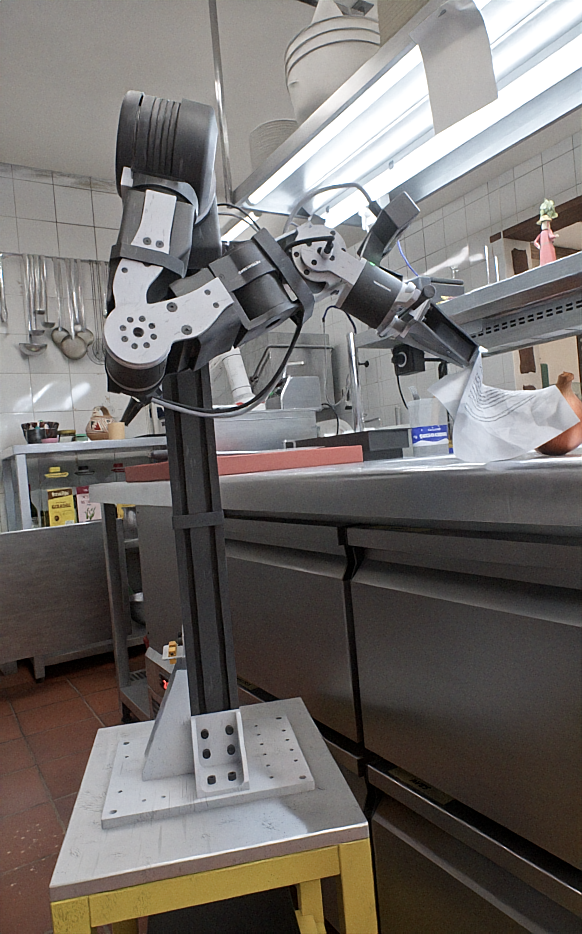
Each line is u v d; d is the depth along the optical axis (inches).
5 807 65.27
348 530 34.91
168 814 26.90
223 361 115.91
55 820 61.91
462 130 60.82
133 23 92.06
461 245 167.92
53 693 99.27
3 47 94.63
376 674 33.69
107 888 23.31
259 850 24.36
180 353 23.04
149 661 69.31
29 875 53.54
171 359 24.37
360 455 65.32
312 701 39.68
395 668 32.26
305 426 89.58
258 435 85.57
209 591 30.09
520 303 70.91
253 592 45.73
